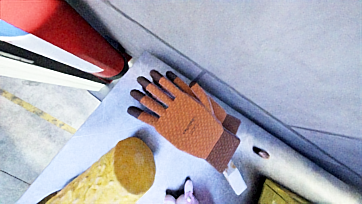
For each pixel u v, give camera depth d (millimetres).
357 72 60
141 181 106
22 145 772
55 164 143
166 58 213
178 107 146
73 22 180
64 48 186
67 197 89
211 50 114
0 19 119
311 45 61
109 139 160
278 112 152
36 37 151
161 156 171
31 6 129
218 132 150
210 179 181
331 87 76
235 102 216
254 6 59
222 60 118
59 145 815
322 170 230
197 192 173
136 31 179
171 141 137
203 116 146
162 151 172
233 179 165
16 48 287
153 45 191
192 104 148
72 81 492
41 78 382
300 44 63
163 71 192
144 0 103
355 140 112
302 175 218
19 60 306
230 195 183
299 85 90
